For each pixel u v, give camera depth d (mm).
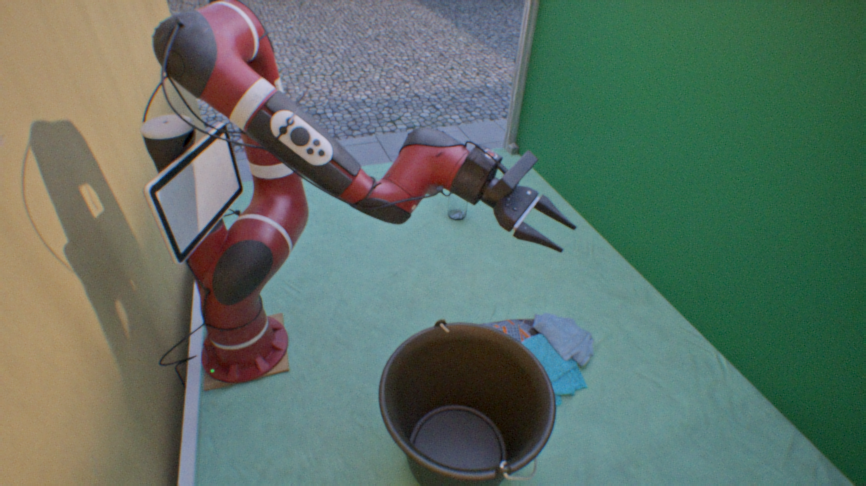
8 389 522
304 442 976
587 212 1636
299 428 1000
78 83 915
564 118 1665
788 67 920
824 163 890
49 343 623
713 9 1048
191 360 1131
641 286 1394
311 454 956
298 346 1172
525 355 891
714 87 1081
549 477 937
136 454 824
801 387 1013
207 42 679
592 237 1579
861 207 845
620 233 1489
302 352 1158
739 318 1130
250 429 994
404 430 935
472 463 947
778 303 1028
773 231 1009
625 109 1368
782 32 919
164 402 1026
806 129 909
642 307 1325
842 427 947
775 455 990
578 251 1516
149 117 1428
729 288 1141
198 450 954
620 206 1466
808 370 992
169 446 999
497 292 1352
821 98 874
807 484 944
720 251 1146
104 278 845
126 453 785
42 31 802
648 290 1382
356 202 791
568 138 1664
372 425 1011
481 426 1012
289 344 1176
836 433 960
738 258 1102
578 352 1141
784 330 1026
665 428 1031
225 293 906
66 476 598
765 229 1026
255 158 953
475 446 976
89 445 671
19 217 614
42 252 653
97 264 827
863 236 850
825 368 957
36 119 716
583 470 950
